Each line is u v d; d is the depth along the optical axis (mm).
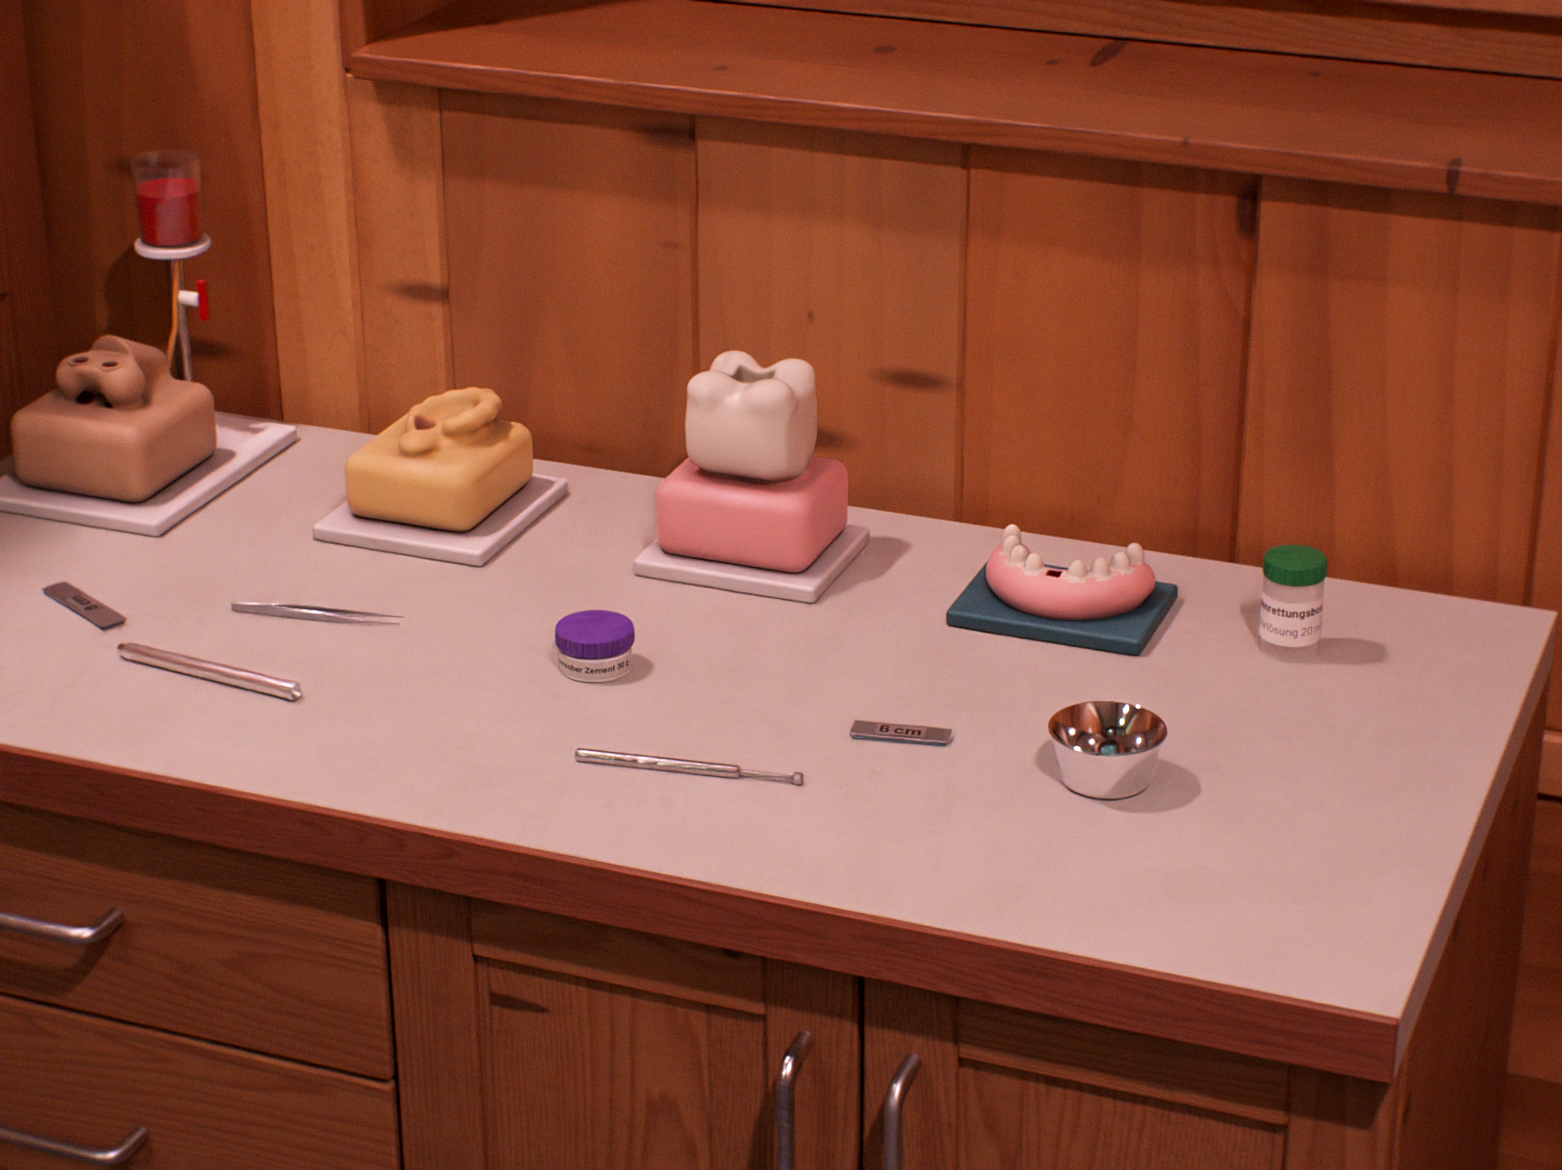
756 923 1698
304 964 1869
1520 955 2153
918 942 1663
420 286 2275
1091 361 2099
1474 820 1764
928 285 2122
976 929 1658
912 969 1672
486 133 2204
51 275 2396
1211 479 2100
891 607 2029
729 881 1706
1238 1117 1671
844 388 2177
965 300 2118
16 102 2289
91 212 2358
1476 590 2060
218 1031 1918
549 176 2199
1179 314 2062
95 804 1845
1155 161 2000
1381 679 1929
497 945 1808
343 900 1838
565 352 2250
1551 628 1996
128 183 2335
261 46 2245
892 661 1956
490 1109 1867
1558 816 2102
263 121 2269
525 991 1821
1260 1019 1602
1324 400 2047
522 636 1992
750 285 2173
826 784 1808
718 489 2044
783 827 1761
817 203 2129
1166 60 2160
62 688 1927
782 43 2208
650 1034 1799
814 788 1803
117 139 2323
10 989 1971
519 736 1865
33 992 1964
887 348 2152
